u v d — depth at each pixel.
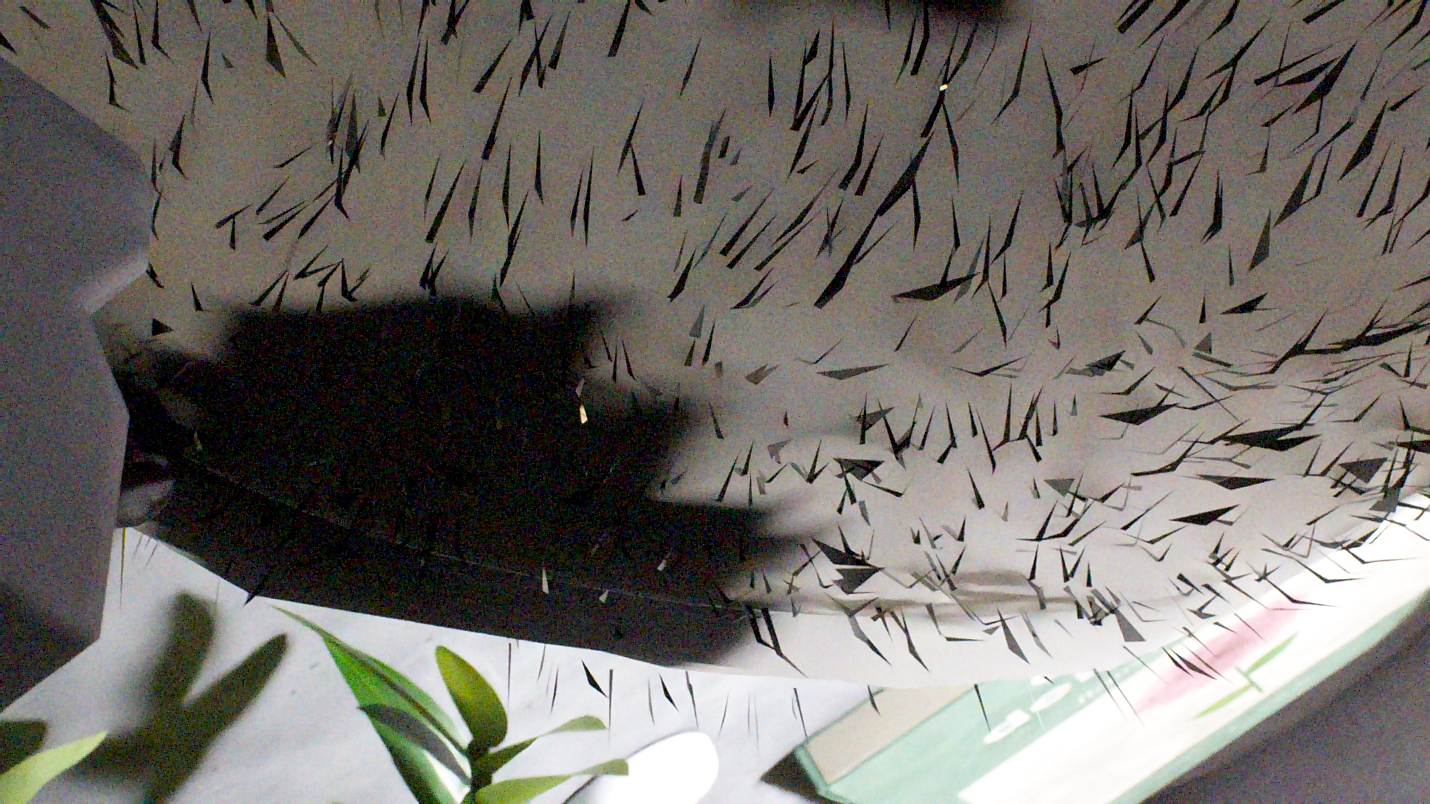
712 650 0.173
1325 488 0.171
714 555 0.163
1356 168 0.155
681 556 0.159
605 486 0.159
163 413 0.162
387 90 0.147
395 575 0.167
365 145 0.148
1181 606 0.178
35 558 0.076
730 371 0.153
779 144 0.148
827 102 0.147
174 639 0.570
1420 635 2.052
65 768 0.565
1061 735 0.915
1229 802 2.107
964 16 0.146
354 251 0.151
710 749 0.776
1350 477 0.172
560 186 0.148
